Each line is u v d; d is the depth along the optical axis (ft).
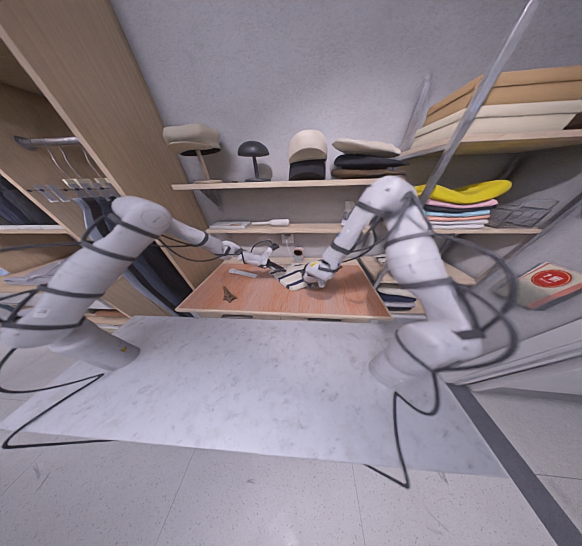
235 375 1.616
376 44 1.787
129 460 2.637
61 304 1.131
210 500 2.283
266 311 2.400
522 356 2.283
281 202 3.131
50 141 1.927
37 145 1.980
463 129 1.453
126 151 1.926
